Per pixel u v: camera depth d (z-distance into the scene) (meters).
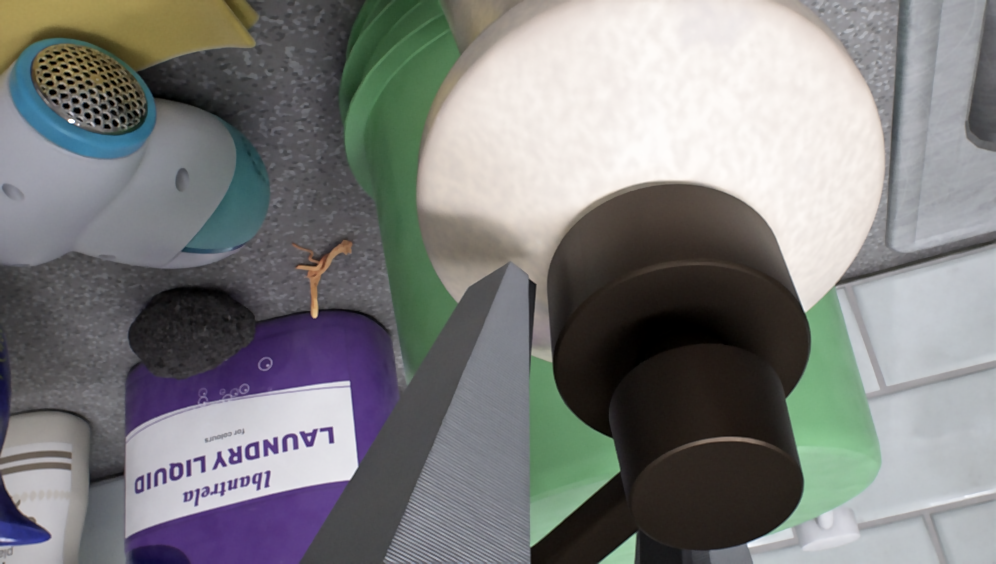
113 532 0.770
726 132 0.131
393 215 0.365
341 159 0.481
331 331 0.600
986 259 0.672
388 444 0.109
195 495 0.571
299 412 0.577
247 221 0.420
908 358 0.661
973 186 0.604
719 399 0.108
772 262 0.122
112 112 0.356
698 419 0.106
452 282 0.156
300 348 0.594
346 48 0.414
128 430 0.614
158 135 0.380
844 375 0.319
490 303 0.122
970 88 0.512
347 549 0.095
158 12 0.370
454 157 0.141
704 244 0.119
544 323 0.149
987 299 0.662
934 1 0.444
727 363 0.112
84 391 0.657
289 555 0.543
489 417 0.110
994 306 0.659
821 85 0.136
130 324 0.588
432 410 0.108
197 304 0.546
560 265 0.131
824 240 0.145
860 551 0.623
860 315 0.682
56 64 0.360
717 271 0.117
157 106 0.391
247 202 0.414
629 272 0.118
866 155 0.144
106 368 0.633
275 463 0.566
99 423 0.706
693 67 0.131
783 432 0.108
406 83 0.365
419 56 0.362
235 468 0.571
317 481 0.559
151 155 0.376
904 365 0.660
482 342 0.116
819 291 0.158
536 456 0.293
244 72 0.417
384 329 0.649
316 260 0.556
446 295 0.330
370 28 0.376
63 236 0.370
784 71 0.133
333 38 0.408
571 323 0.122
